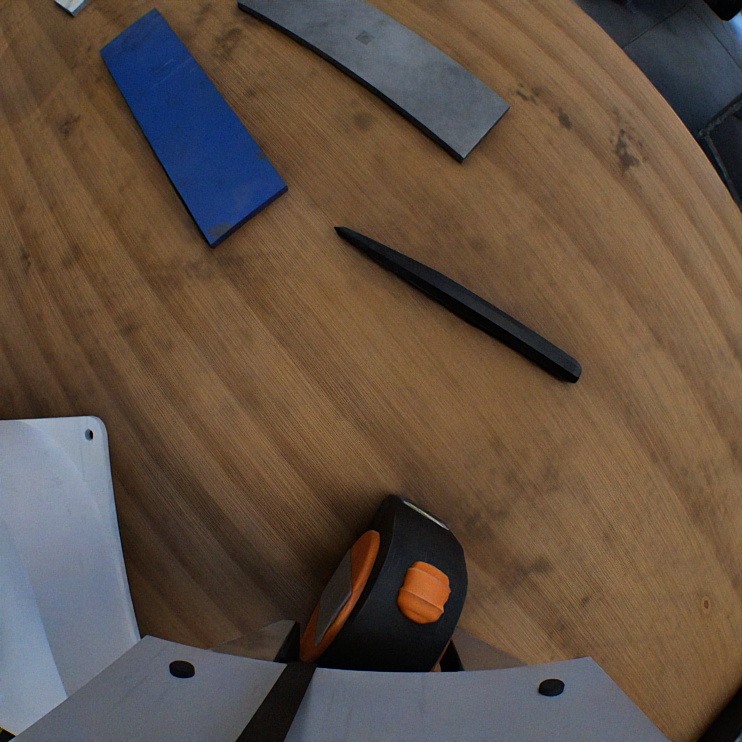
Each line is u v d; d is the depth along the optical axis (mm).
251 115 211
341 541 205
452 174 211
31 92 212
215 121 205
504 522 205
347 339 208
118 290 208
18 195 209
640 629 203
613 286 210
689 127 1146
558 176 211
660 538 205
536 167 211
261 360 207
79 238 208
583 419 207
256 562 204
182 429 206
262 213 209
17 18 215
